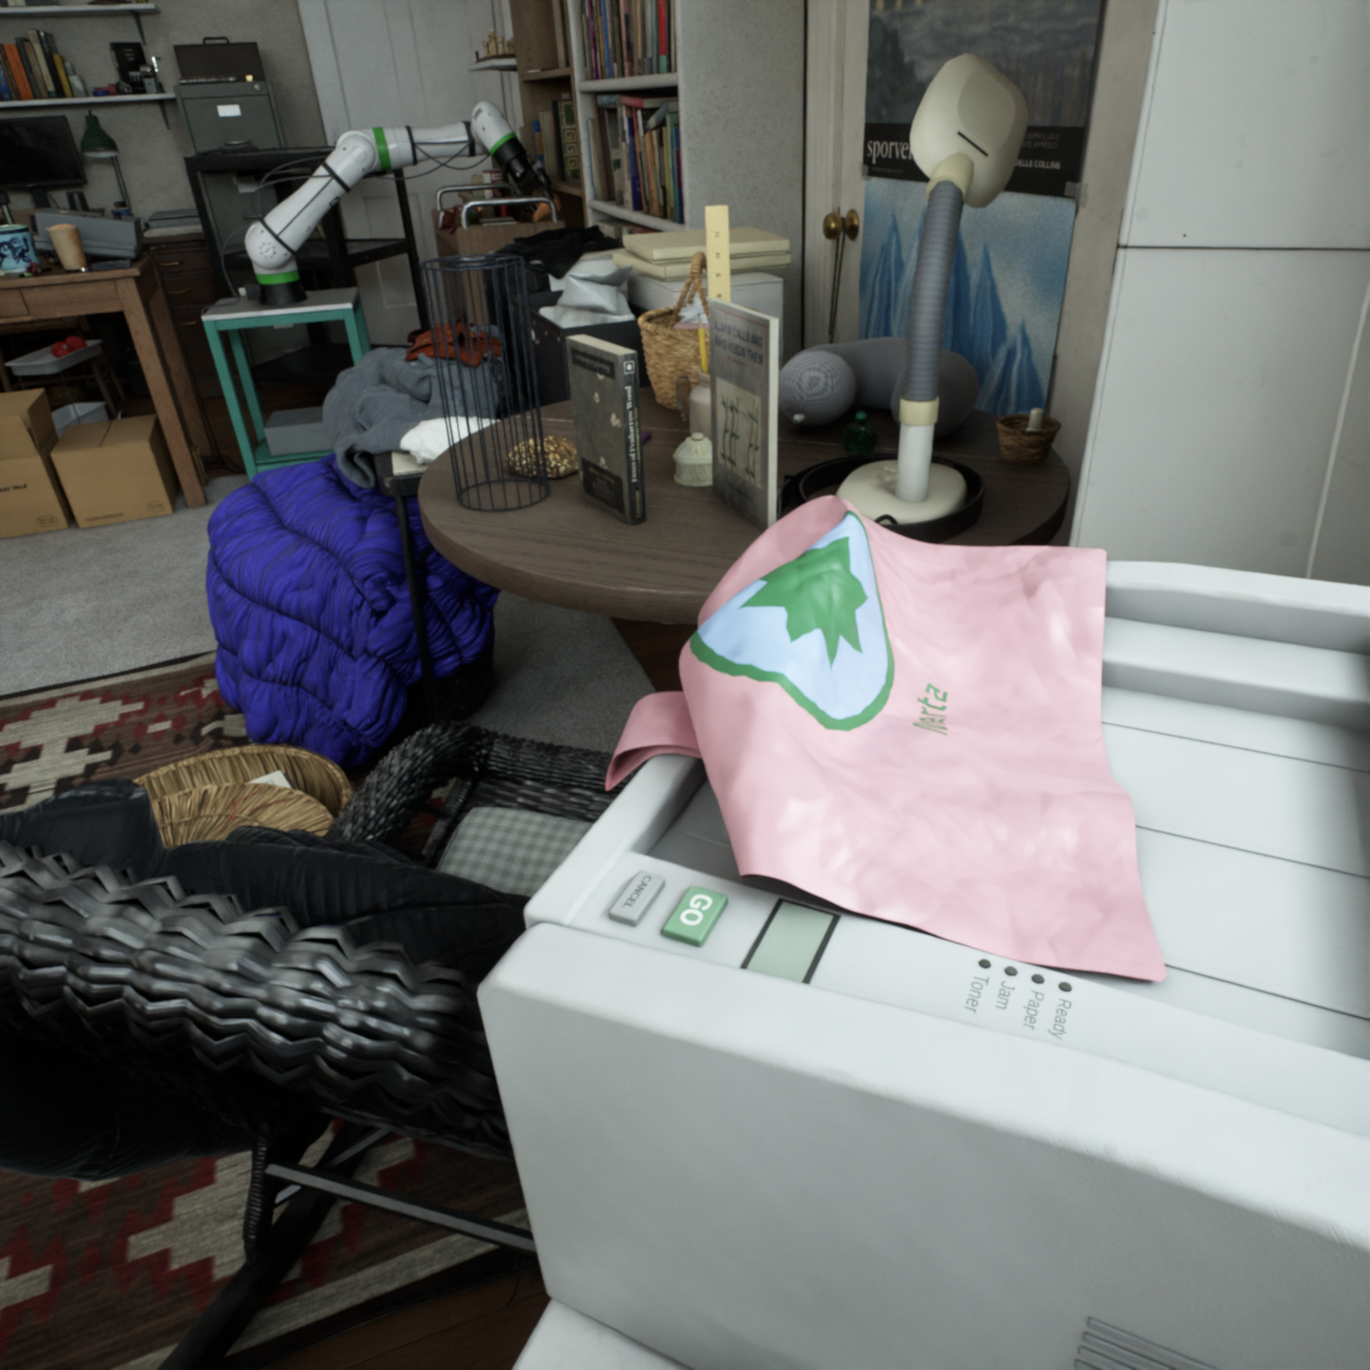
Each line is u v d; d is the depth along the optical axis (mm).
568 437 1511
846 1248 336
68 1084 883
